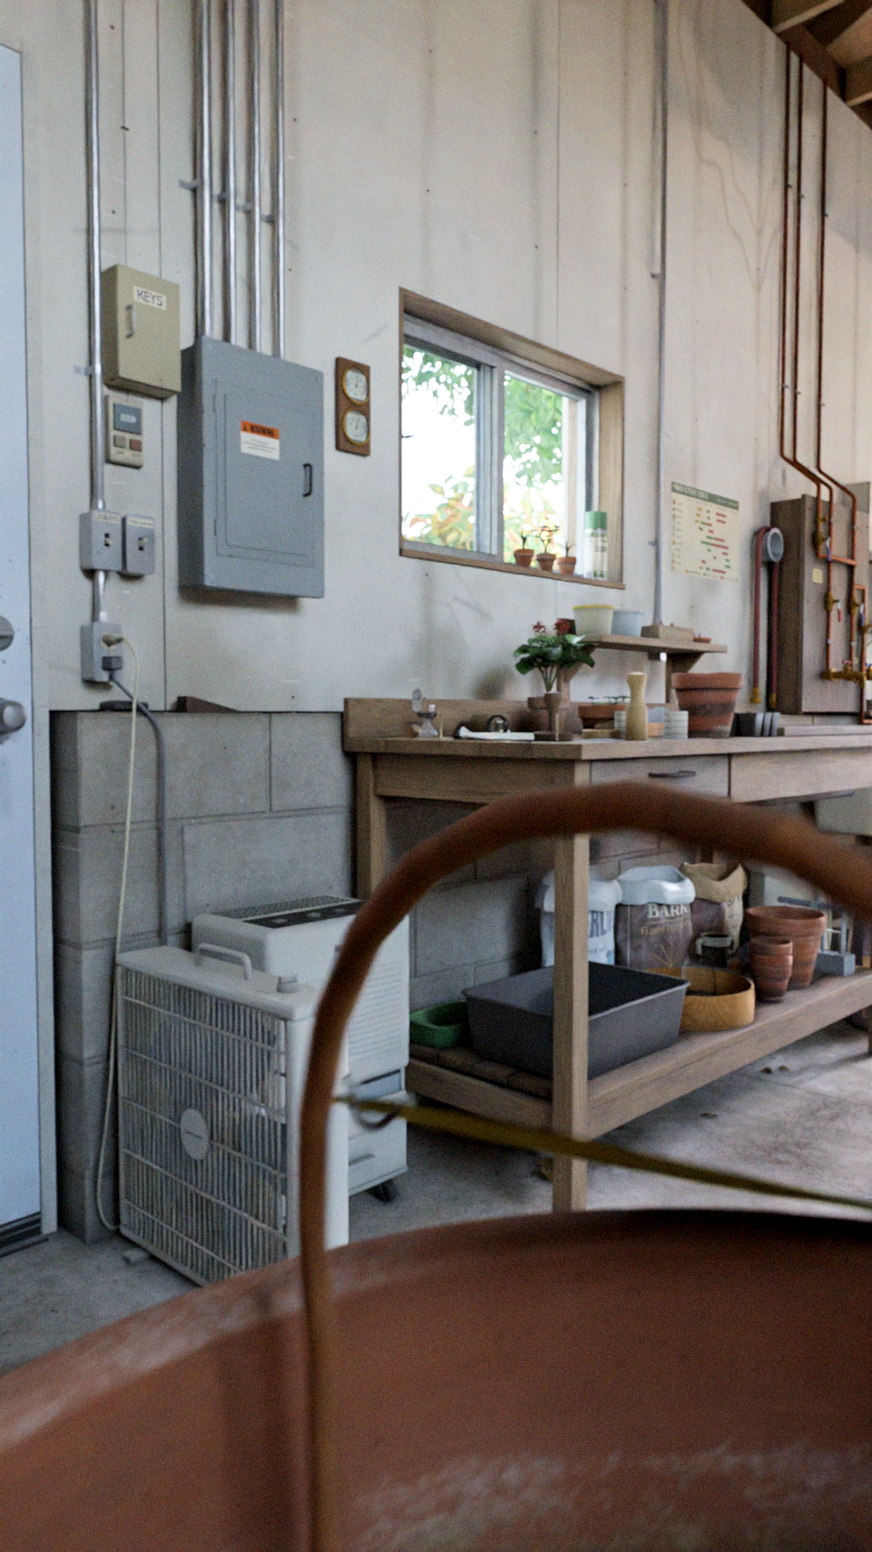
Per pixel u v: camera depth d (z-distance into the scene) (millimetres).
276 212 2159
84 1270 1773
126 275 1897
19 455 1812
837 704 3919
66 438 1886
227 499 2009
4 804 1814
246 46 2131
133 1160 1832
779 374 3800
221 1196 1646
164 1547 162
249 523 2047
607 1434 196
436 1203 2018
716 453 3502
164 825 1912
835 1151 2262
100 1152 1872
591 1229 201
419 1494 187
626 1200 2032
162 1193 1910
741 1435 197
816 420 4025
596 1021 1987
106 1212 1884
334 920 1887
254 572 2066
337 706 2361
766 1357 197
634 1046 2098
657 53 3177
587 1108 1904
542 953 2534
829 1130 2377
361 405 2358
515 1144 201
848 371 4214
